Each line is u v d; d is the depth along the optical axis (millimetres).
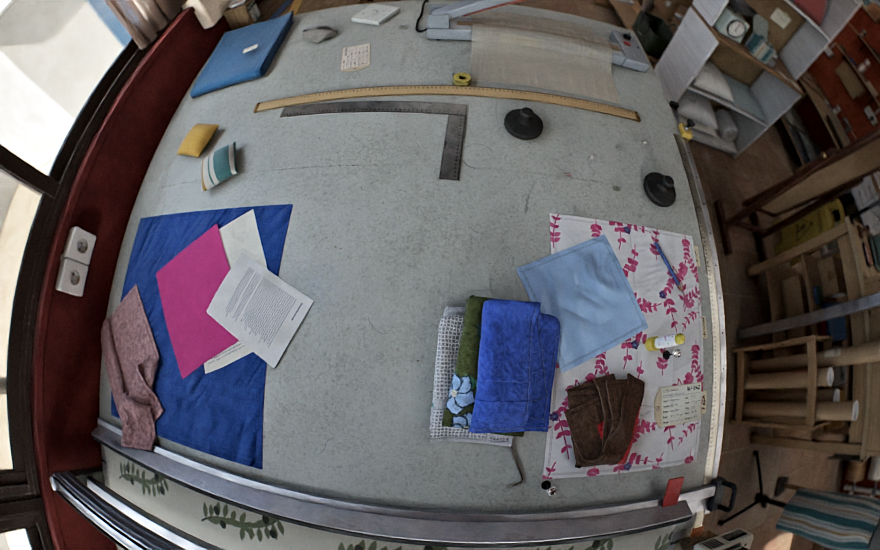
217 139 692
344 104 688
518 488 527
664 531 488
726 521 1167
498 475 533
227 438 548
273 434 551
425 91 684
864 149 429
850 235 661
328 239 621
